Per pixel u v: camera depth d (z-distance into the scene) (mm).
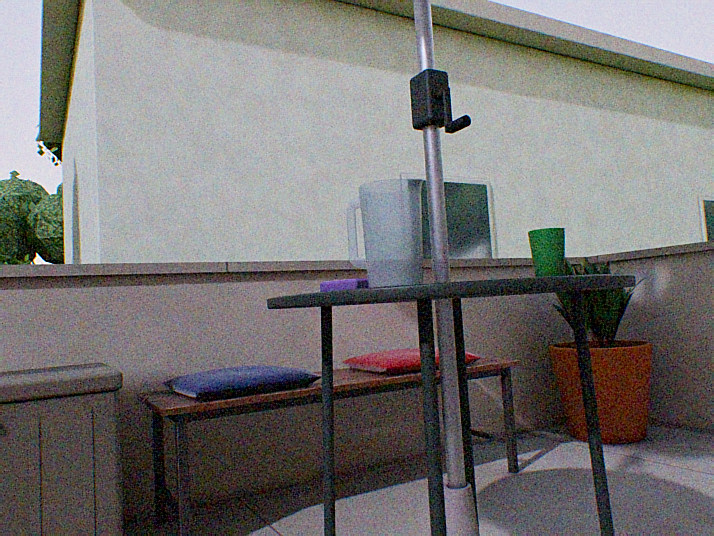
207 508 2064
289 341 2337
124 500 1981
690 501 1847
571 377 2672
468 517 1179
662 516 1739
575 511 1820
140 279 2074
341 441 2410
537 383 3003
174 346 2111
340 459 2400
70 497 1442
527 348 2991
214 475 2139
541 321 3060
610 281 949
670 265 2841
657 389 2912
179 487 1630
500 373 2265
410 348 2369
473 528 1181
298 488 2231
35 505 1402
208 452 2136
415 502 1992
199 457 2118
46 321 1915
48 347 1911
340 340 2453
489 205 8139
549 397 3036
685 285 2778
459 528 1173
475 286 867
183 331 2132
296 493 2171
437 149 1251
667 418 2869
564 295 2737
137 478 2007
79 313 1966
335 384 1897
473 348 2811
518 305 2988
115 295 2028
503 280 870
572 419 2716
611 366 2567
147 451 2032
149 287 2087
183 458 1642
